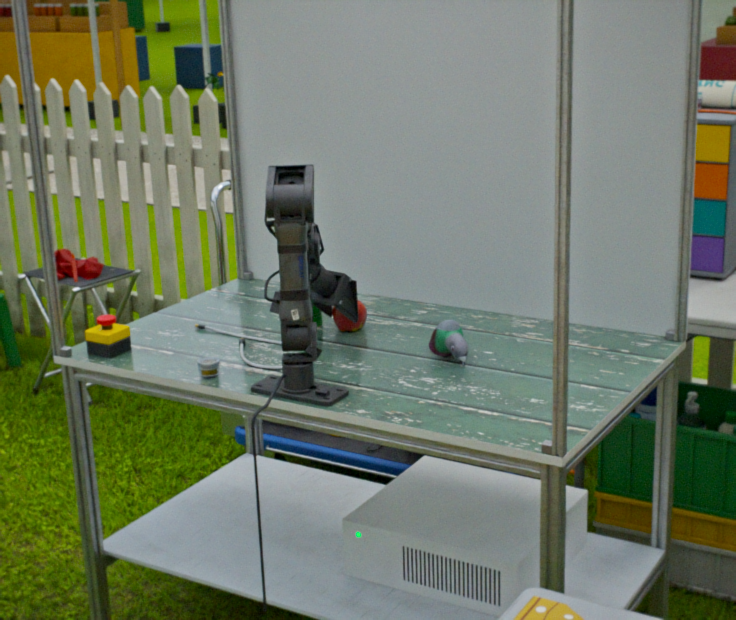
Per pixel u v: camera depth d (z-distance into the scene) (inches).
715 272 117.04
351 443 134.64
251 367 99.01
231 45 117.77
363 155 113.60
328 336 105.94
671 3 95.06
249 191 121.74
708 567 114.75
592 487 137.45
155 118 167.12
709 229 116.10
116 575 122.48
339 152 114.90
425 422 86.81
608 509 118.51
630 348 100.43
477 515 102.47
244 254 123.94
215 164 163.97
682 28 95.15
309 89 114.70
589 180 102.64
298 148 117.21
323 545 109.29
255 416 88.70
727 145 113.04
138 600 118.52
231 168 121.12
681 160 98.07
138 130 169.67
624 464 116.35
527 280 108.28
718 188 114.57
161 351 103.56
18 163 183.19
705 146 114.11
